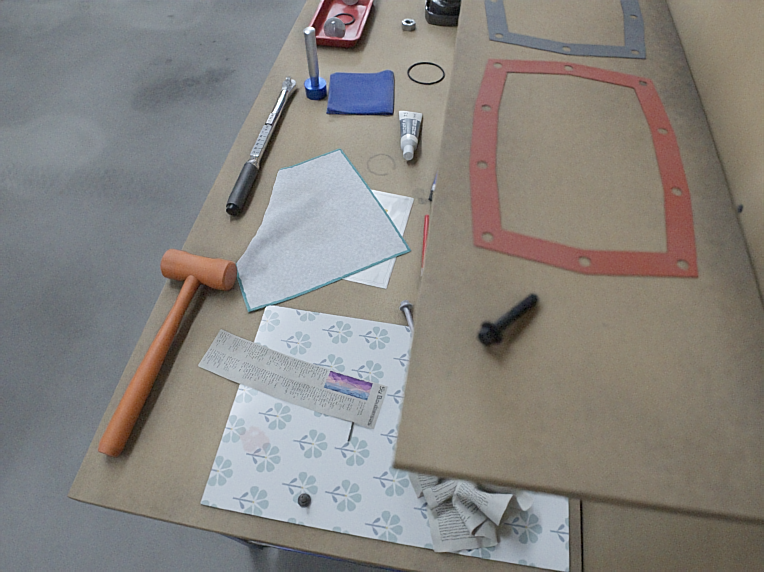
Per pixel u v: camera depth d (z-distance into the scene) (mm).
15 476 1476
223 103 2464
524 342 316
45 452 1518
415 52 1152
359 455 645
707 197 387
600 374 304
